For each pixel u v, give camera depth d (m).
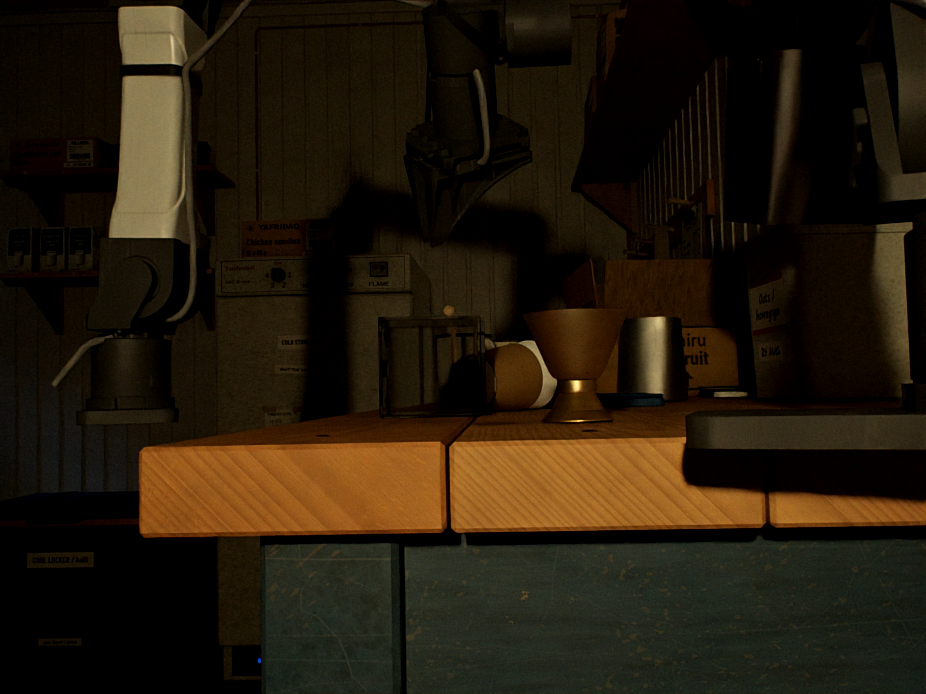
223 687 2.486
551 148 3.092
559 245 3.079
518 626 0.366
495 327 3.064
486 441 0.328
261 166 3.133
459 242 3.086
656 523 0.322
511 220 3.090
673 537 0.366
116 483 3.082
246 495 0.328
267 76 3.144
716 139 1.827
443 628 0.367
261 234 2.546
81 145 2.898
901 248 0.833
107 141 3.159
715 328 1.429
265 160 3.127
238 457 0.329
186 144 0.687
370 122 3.121
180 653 2.430
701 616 0.364
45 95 3.170
